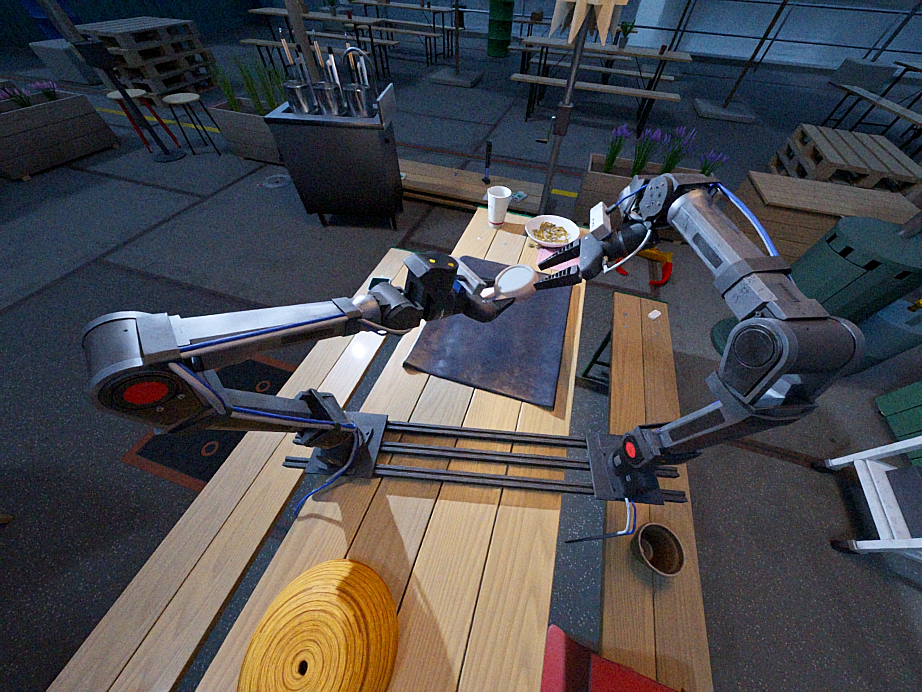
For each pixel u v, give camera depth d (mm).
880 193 2127
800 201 2001
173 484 1271
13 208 2467
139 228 2368
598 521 1250
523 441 655
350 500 584
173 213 2515
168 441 1377
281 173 3029
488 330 862
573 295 970
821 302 1361
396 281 1418
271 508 828
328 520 563
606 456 625
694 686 654
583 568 1151
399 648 463
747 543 1223
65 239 2247
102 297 1905
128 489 1253
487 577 520
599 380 1673
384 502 585
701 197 397
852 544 1164
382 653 426
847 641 1054
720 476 1381
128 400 251
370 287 1278
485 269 1022
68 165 2954
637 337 1263
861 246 1199
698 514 1281
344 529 555
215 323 301
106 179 2816
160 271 2074
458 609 493
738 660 1014
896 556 1216
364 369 1114
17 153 2666
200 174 2949
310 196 2239
